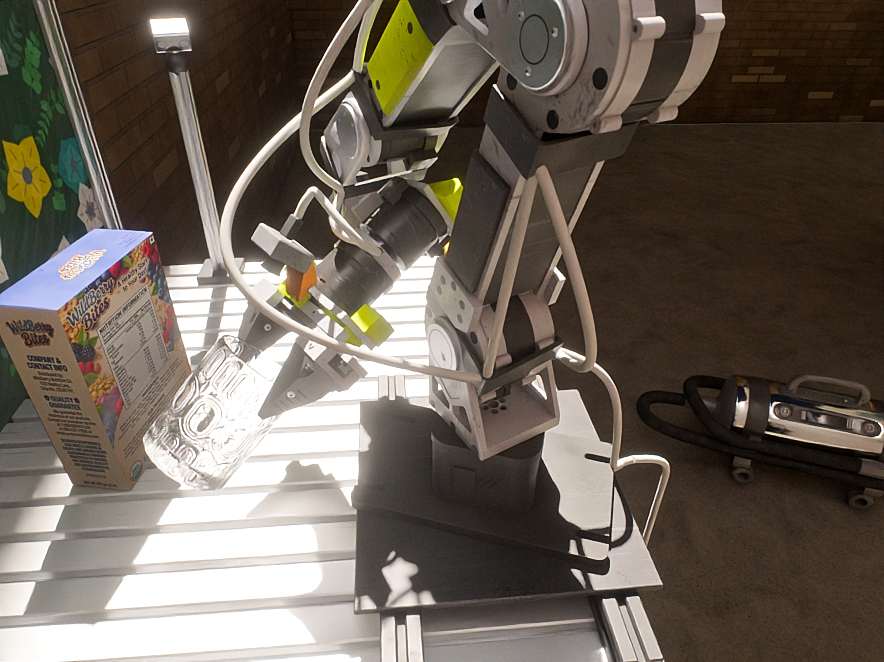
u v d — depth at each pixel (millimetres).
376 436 567
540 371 464
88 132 794
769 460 1535
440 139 485
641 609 430
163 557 496
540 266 401
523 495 467
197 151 792
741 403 1544
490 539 468
